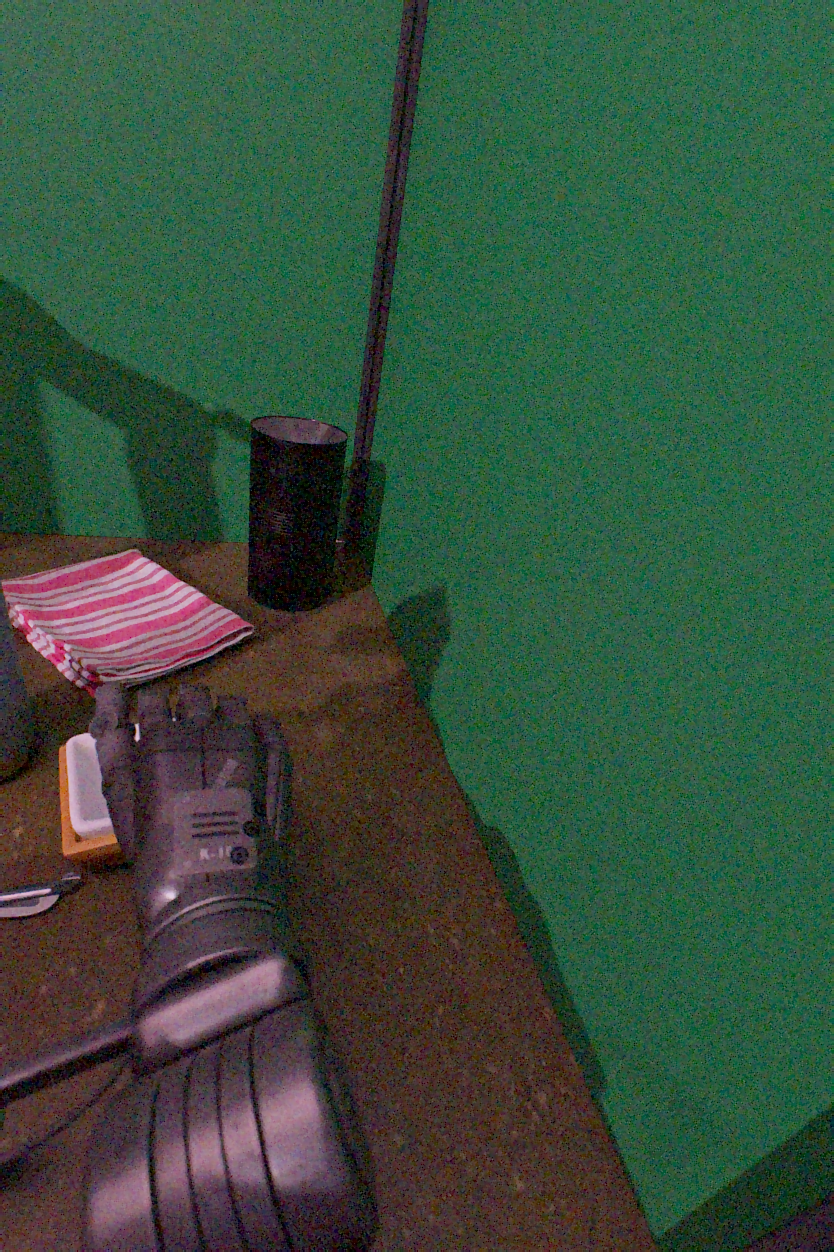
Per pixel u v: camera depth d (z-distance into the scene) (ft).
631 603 0.955
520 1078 1.076
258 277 2.152
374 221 2.153
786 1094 0.700
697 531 0.822
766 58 0.713
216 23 1.771
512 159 1.323
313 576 2.194
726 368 0.773
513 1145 0.991
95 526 2.482
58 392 2.181
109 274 2.031
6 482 2.300
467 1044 1.108
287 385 2.380
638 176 0.930
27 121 1.777
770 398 0.712
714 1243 0.805
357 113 1.973
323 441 2.195
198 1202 0.507
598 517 1.036
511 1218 0.913
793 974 0.690
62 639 1.794
